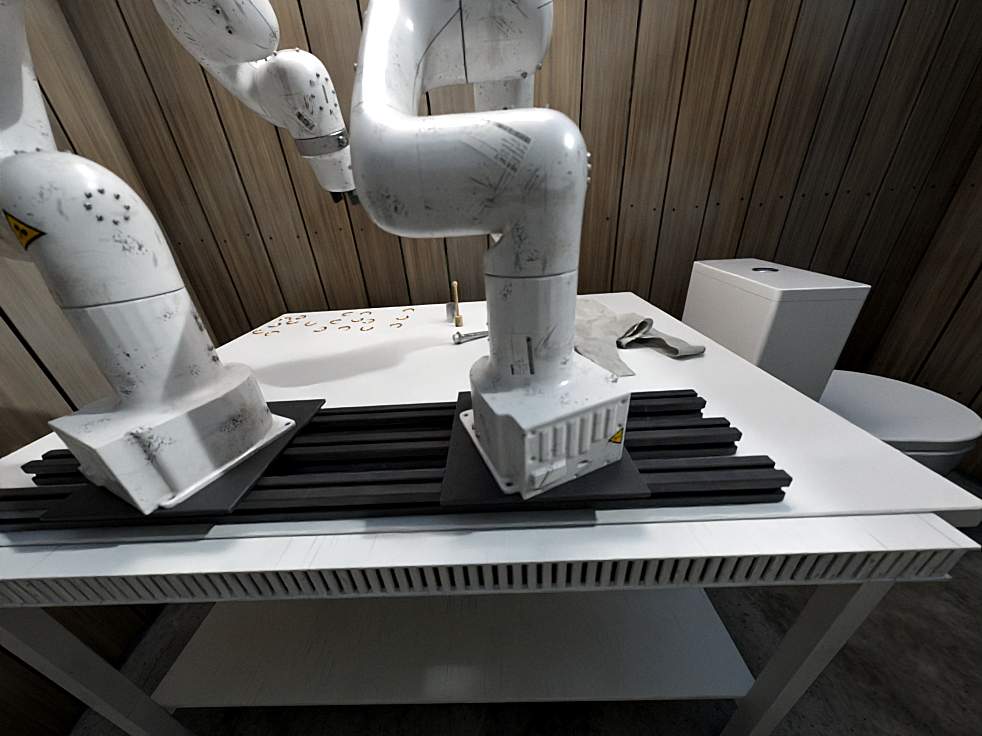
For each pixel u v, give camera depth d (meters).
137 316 0.264
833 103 0.941
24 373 0.662
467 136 0.200
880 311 1.245
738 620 0.791
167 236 0.995
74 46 0.794
